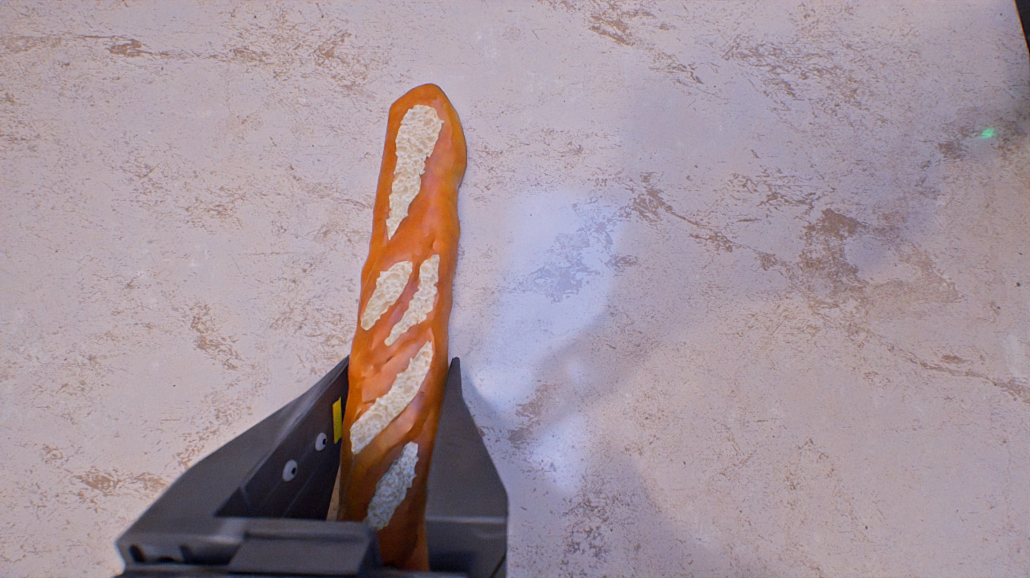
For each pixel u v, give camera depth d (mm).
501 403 176
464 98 197
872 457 177
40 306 177
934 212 195
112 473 168
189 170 188
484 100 197
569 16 205
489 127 195
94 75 193
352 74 197
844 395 181
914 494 176
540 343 181
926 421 180
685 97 200
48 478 167
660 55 203
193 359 176
